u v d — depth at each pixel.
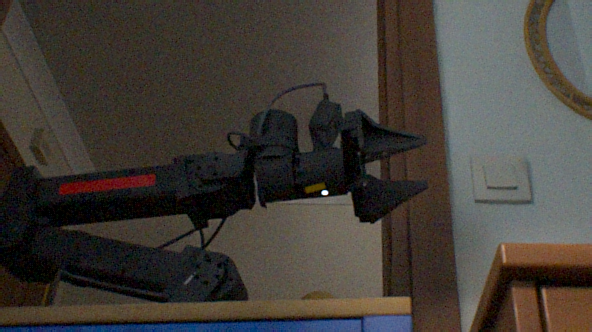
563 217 1.127
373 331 0.587
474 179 1.161
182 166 0.906
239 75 2.837
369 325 0.590
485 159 1.183
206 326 0.614
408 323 0.587
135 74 2.859
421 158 1.186
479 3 1.411
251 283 3.178
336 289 3.144
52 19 2.646
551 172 1.176
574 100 1.261
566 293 0.574
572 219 1.124
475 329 0.679
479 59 1.326
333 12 2.560
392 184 0.939
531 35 1.344
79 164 3.299
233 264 0.815
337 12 2.560
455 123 1.243
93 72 2.861
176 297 0.791
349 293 3.131
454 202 1.151
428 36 1.346
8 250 0.868
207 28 2.648
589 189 1.154
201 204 0.915
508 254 0.574
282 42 2.687
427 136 1.211
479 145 1.214
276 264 3.227
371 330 0.588
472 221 1.129
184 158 0.915
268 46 2.706
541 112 1.249
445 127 1.239
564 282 0.586
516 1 1.410
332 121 0.931
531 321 0.562
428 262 1.076
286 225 3.341
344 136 0.841
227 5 2.556
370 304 0.601
